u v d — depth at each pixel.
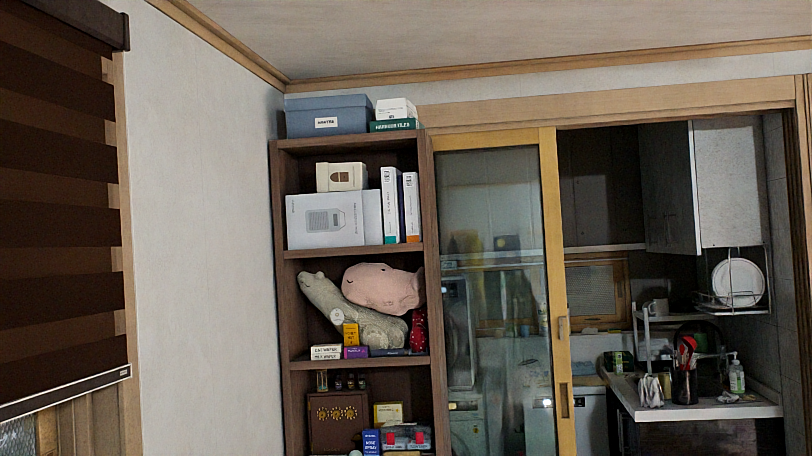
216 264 2.347
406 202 2.864
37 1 1.368
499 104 3.099
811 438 3.039
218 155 2.422
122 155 1.774
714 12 2.559
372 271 2.958
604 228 4.784
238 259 2.543
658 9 2.486
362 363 2.850
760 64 2.996
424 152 2.838
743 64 3.003
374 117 3.156
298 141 2.894
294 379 2.935
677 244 3.772
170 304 2.011
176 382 2.017
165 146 2.042
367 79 3.159
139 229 1.867
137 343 1.821
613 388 4.090
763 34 2.892
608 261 4.834
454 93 3.131
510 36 2.705
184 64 2.201
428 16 2.411
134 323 1.780
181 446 2.023
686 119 3.162
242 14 2.280
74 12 1.483
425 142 2.838
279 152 2.928
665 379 3.953
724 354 3.867
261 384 2.694
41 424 1.655
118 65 1.782
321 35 2.550
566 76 3.080
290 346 2.910
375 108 3.167
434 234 2.956
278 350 2.914
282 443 2.890
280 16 2.321
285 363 2.882
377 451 2.861
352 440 2.970
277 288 2.892
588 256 4.821
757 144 3.375
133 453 1.737
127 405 1.724
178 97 2.145
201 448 2.149
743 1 2.455
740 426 3.360
